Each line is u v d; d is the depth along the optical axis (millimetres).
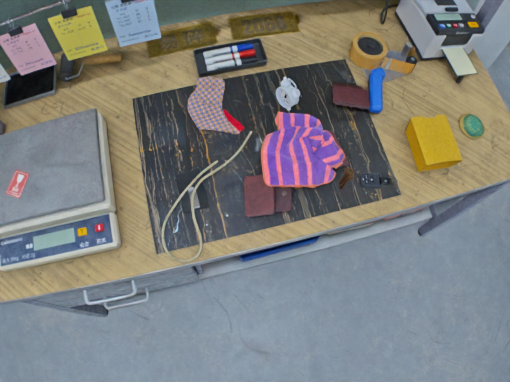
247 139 959
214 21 1101
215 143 956
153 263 850
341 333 1568
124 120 972
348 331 1572
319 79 1038
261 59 1051
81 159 833
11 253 793
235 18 1108
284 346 1542
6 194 795
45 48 751
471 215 1777
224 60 1034
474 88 1067
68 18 700
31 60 766
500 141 1006
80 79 1014
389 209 918
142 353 1504
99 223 829
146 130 962
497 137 1010
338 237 1536
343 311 1601
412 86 1051
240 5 1102
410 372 1512
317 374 1505
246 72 1038
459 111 1032
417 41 1070
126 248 859
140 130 961
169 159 937
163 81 1018
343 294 1626
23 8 855
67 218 819
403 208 921
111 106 986
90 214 833
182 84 1017
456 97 1049
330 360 1527
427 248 1711
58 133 854
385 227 1558
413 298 1628
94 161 832
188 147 950
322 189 926
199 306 1585
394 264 1680
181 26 1090
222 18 1107
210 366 1501
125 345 1511
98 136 859
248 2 1098
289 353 1533
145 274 844
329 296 1622
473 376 1501
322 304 1609
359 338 1562
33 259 792
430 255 1699
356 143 974
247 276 1639
